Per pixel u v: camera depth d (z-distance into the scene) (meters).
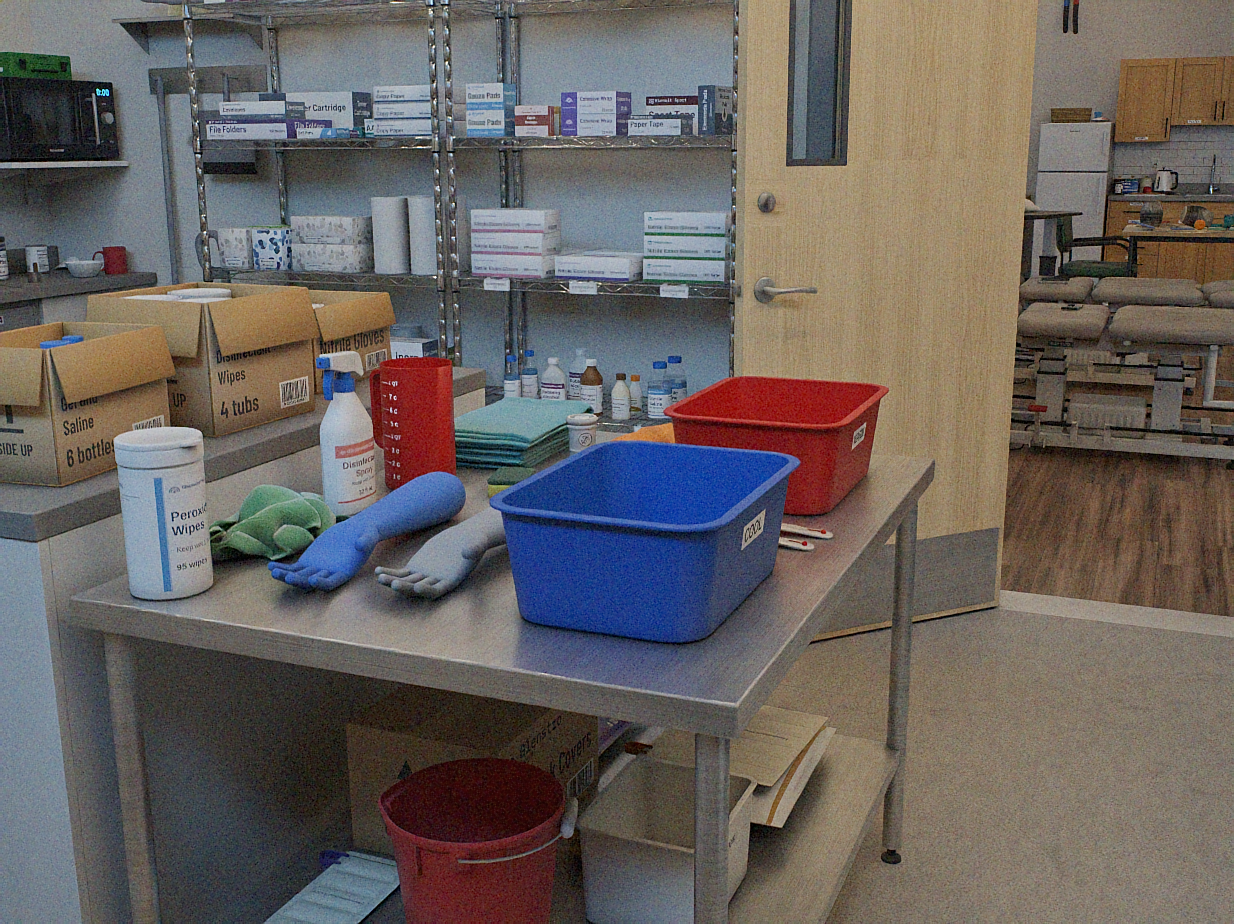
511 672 1.445
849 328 3.505
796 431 1.984
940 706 3.268
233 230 4.262
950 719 3.194
